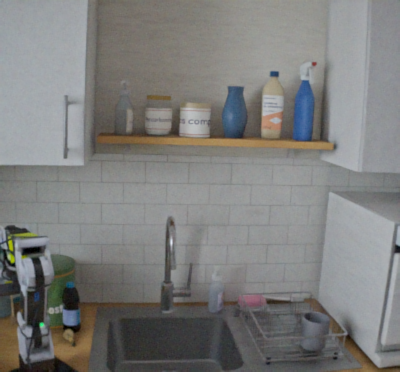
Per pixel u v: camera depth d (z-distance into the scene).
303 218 1.752
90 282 1.688
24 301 1.110
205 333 1.635
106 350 1.368
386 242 1.279
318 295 1.758
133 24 1.559
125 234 1.674
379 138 1.387
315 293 1.816
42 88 1.236
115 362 1.575
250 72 1.640
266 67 1.644
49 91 1.239
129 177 1.640
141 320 1.599
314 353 1.396
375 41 1.333
